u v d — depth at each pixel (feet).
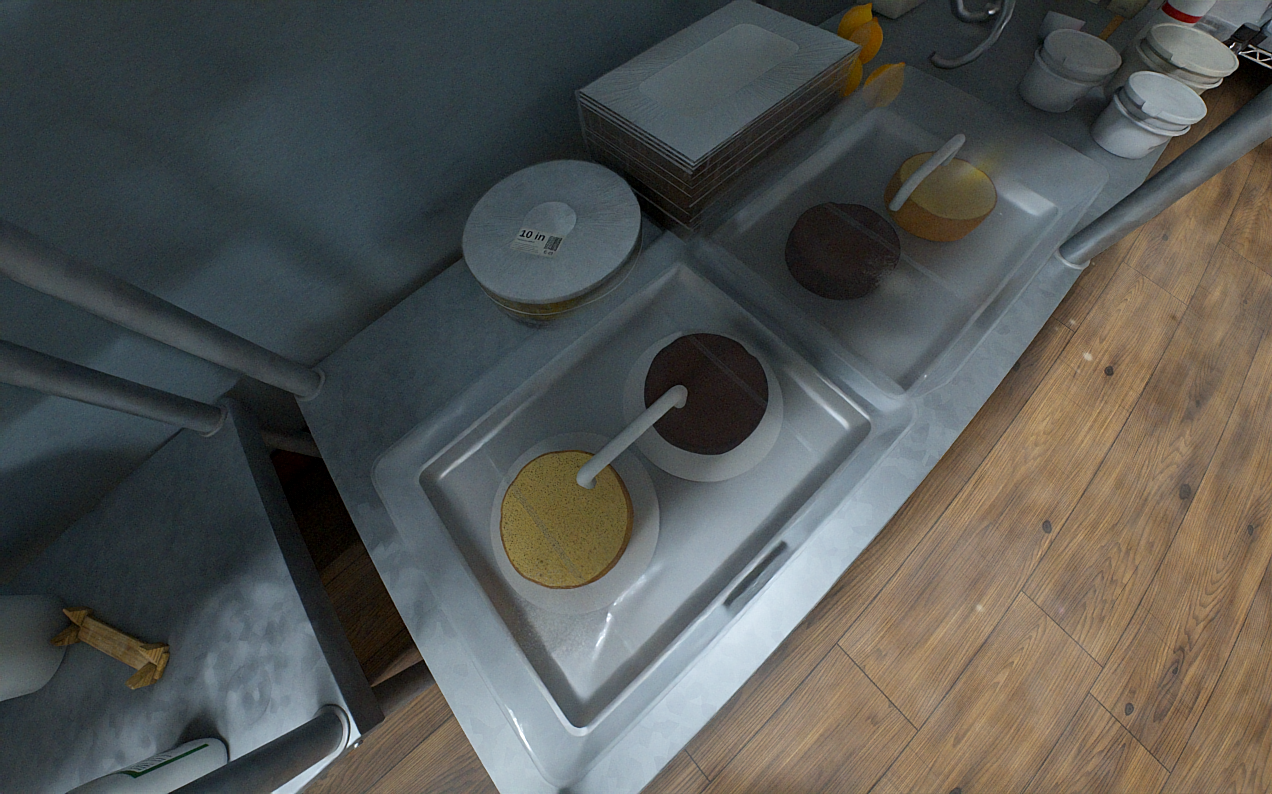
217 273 1.484
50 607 1.319
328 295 1.902
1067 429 2.225
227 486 1.522
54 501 1.541
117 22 0.868
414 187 1.826
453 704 1.172
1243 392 2.183
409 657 2.087
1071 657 1.796
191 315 1.155
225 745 1.161
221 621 1.318
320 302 1.897
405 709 1.990
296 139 1.372
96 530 1.498
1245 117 0.924
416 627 1.266
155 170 1.141
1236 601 1.774
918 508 2.149
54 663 1.270
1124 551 1.945
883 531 2.123
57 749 1.172
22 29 0.753
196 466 1.571
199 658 1.273
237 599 1.345
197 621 1.324
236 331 1.694
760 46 1.605
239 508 1.481
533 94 1.895
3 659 1.120
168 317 1.078
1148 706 1.667
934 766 1.700
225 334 1.259
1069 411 2.264
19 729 1.203
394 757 1.906
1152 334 2.395
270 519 1.461
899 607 1.975
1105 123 1.760
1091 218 1.650
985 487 2.153
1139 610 1.830
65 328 1.218
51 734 1.192
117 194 1.108
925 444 1.345
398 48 1.390
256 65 1.148
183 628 1.317
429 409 1.571
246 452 1.588
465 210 2.112
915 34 2.289
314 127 1.386
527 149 2.102
